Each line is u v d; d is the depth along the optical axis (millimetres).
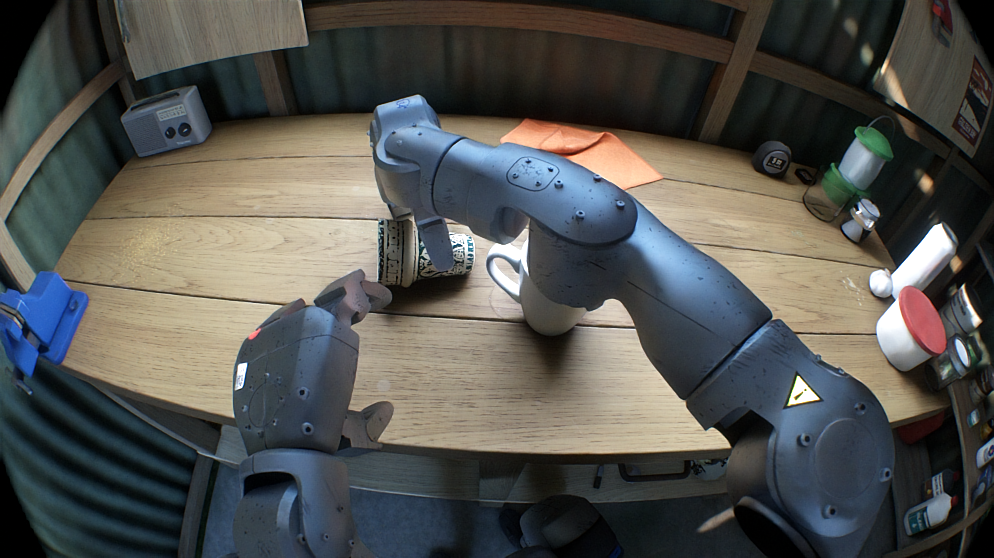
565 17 573
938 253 408
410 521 1038
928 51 418
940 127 552
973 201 754
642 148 691
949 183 734
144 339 390
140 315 410
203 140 650
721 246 554
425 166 253
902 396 404
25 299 283
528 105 760
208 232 505
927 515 738
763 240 569
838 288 521
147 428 782
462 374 409
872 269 559
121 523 589
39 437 382
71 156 492
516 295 433
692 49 593
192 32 518
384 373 402
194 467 982
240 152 628
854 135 707
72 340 367
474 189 238
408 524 1032
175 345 393
